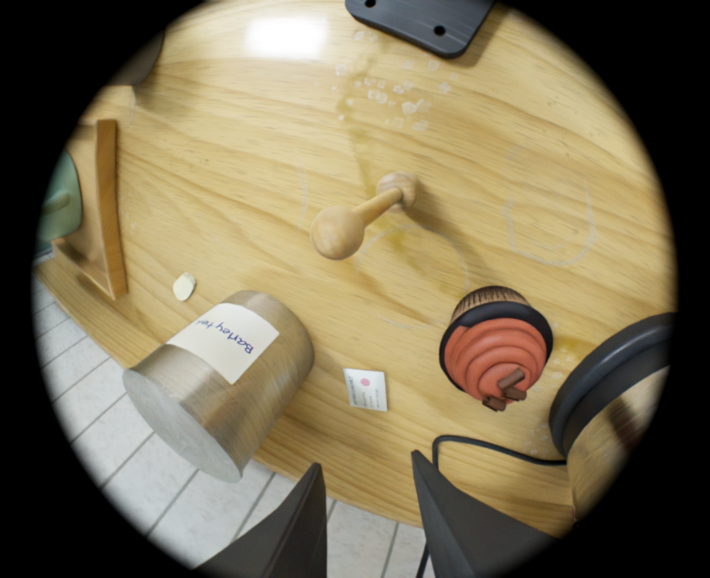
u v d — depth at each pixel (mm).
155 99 171
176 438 153
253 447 154
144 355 297
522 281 152
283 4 118
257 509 208
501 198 137
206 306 253
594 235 125
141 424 238
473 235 151
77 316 302
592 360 147
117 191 232
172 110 172
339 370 230
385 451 265
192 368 140
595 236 125
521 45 96
